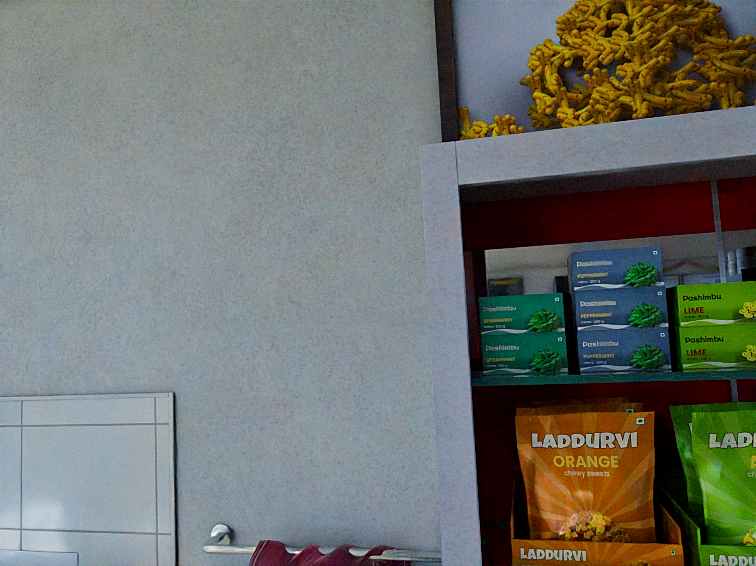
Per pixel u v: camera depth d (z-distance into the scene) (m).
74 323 1.177
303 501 1.044
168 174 1.154
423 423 1.007
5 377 1.204
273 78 1.118
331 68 1.093
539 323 0.747
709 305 0.704
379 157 1.059
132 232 1.162
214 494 1.083
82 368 1.165
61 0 1.242
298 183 1.091
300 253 1.080
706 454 0.711
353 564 0.925
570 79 0.982
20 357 1.199
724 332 0.699
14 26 1.265
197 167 1.140
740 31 0.928
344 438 1.036
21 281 1.212
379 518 1.011
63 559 1.134
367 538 1.014
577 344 0.741
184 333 1.120
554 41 0.992
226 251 1.113
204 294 1.117
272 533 1.052
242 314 1.097
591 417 0.733
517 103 0.998
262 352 1.082
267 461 1.064
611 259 0.734
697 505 0.770
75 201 1.197
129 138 1.180
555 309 0.744
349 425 1.035
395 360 1.025
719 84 0.929
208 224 1.126
